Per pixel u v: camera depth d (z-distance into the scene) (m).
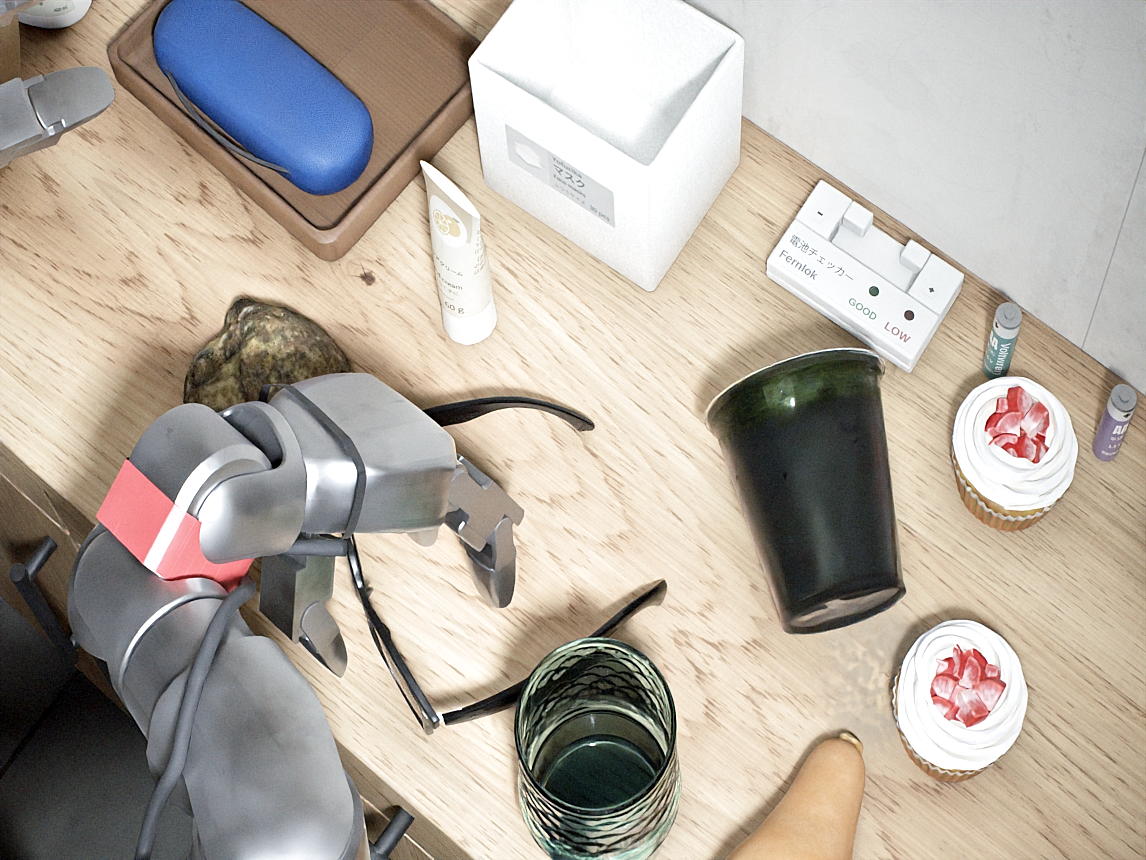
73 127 0.848
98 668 1.594
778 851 0.851
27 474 1.063
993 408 0.943
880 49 0.945
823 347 1.015
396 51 1.112
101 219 1.097
